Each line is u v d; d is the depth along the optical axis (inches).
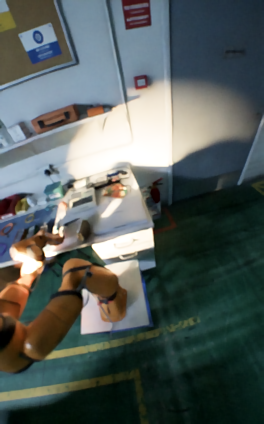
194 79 39.17
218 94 43.26
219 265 51.06
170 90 40.14
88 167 53.89
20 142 32.83
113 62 33.18
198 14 28.55
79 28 27.19
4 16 22.90
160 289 49.91
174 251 59.15
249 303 40.40
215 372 31.55
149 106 42.97
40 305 52.19
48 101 36.20
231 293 43.70
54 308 15.67
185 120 48.19
